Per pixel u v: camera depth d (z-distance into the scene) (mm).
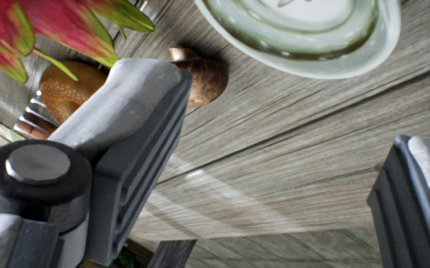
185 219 706
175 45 315
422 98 248
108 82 76
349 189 382
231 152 423
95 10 241
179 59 300
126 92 71
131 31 324
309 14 223
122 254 6536
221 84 298
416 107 257
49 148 53
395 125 280
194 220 688
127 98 69
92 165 59
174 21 292
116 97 70
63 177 50
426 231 62
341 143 327
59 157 52
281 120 337
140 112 67
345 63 224
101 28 234
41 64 444
